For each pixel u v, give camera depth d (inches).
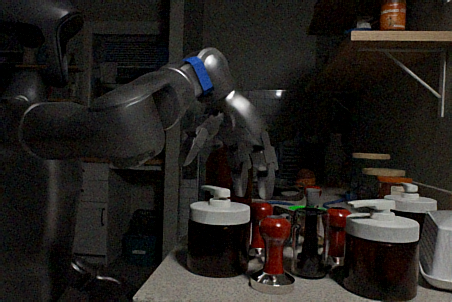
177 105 17.22
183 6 111.42
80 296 104.52
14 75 23.78
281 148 66.13
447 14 39.48
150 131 15.27
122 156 15.08
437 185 40.23
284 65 143.55
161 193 149.73
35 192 21.42
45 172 21.47
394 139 53.86
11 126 17.37
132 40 154.60
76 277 32.84
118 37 155.17
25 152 17.43
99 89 155.09
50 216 21.86
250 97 144.64
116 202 135.26
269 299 19.09
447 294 20.54
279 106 143.54
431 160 41.88
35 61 149.20
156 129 15.55
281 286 19.69
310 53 142.43
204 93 20.43
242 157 24.25
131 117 14.64
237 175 24.52
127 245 130.72
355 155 48.06
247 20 144.64
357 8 61.74
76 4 151.67
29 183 21.30
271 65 144.06
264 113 144.21
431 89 39.67
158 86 15.89
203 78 20.19
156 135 15.54
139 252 130.31
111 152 14.90
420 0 46.60
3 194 21.03
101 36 151.58
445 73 39.20
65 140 15.47
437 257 21.11
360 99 73.70
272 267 20.29
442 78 39.42
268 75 144.27
